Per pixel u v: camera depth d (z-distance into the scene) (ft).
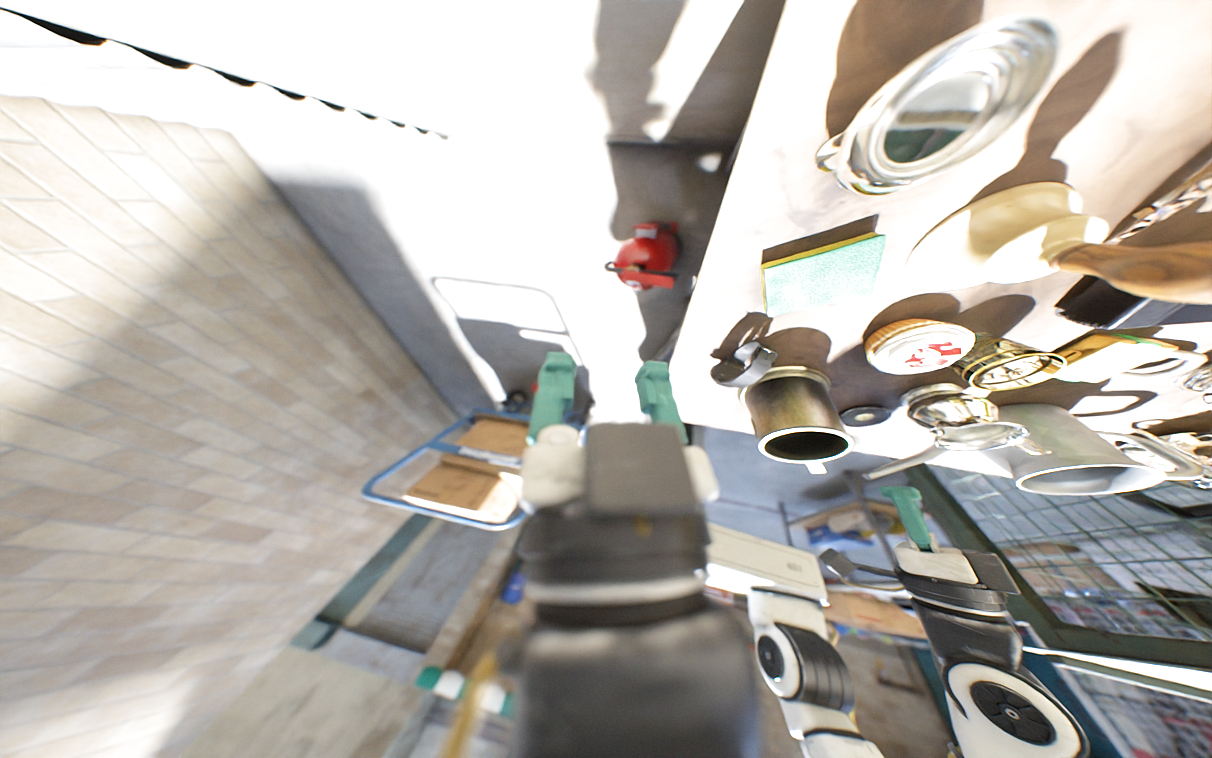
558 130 1.939
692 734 0.177
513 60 0.987
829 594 5.042
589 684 0.172
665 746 0.171
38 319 2.174
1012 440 0.807
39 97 1.980
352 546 5.371
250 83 1.367
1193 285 0.337
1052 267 0.488
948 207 0.601
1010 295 0.708
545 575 0.229
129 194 2.381
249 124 2.326
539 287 3.507
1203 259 0.334
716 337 1.004
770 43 0.788
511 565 14.853
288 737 9.927
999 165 0.538
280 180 3.082
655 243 1.881
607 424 0.266
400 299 4.214
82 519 2.584
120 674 3.053
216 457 3.302
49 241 2.136
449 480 3.624
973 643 0.712
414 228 3.211
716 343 1.026
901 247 0.675
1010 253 0.526
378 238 3.422
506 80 1.161
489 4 0.706
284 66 1.172
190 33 0.951
